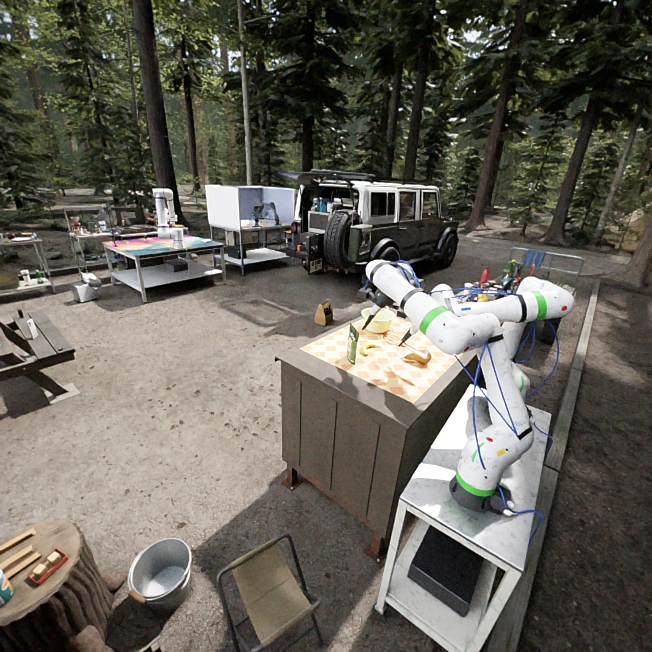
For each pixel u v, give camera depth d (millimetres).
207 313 4641
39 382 2662
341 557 1711
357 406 1461
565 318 5160
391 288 1264
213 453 2313
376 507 1578
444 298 1371
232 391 2996
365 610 1496
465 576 1357
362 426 1477
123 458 2230
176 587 1383
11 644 1053
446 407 1752
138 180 8088
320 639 1364
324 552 1730
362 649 1364
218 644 1355
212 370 3300
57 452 2241
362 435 1494
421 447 1595
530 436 1122
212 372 3267
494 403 1160
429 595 1374
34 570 1131
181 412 2697
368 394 1471
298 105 10166
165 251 4867
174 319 4398
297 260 6456
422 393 1495
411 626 1443
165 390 2958
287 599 1214
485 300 3150
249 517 1891
